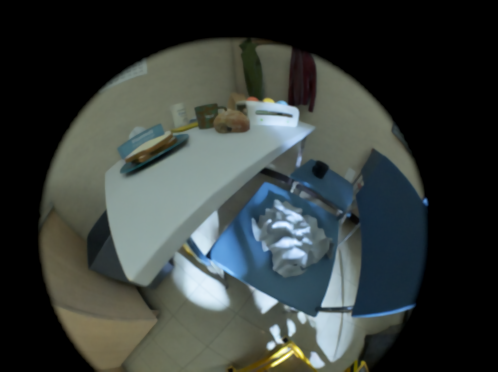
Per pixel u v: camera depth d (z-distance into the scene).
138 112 0.289
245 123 0.219
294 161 0.980
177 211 0.106
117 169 0.265
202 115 0.265
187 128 0.360
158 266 0.096
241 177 0.140
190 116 0.573
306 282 0.299
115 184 0.182
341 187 0.525
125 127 0.296
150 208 0.113
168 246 0.097
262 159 0.158
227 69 0.348
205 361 0.460
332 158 0.687
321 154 0.737
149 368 0.343
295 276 0.313
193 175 0.136
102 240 0.457
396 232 0.075
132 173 0.188
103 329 0.170
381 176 0.129
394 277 0.055
